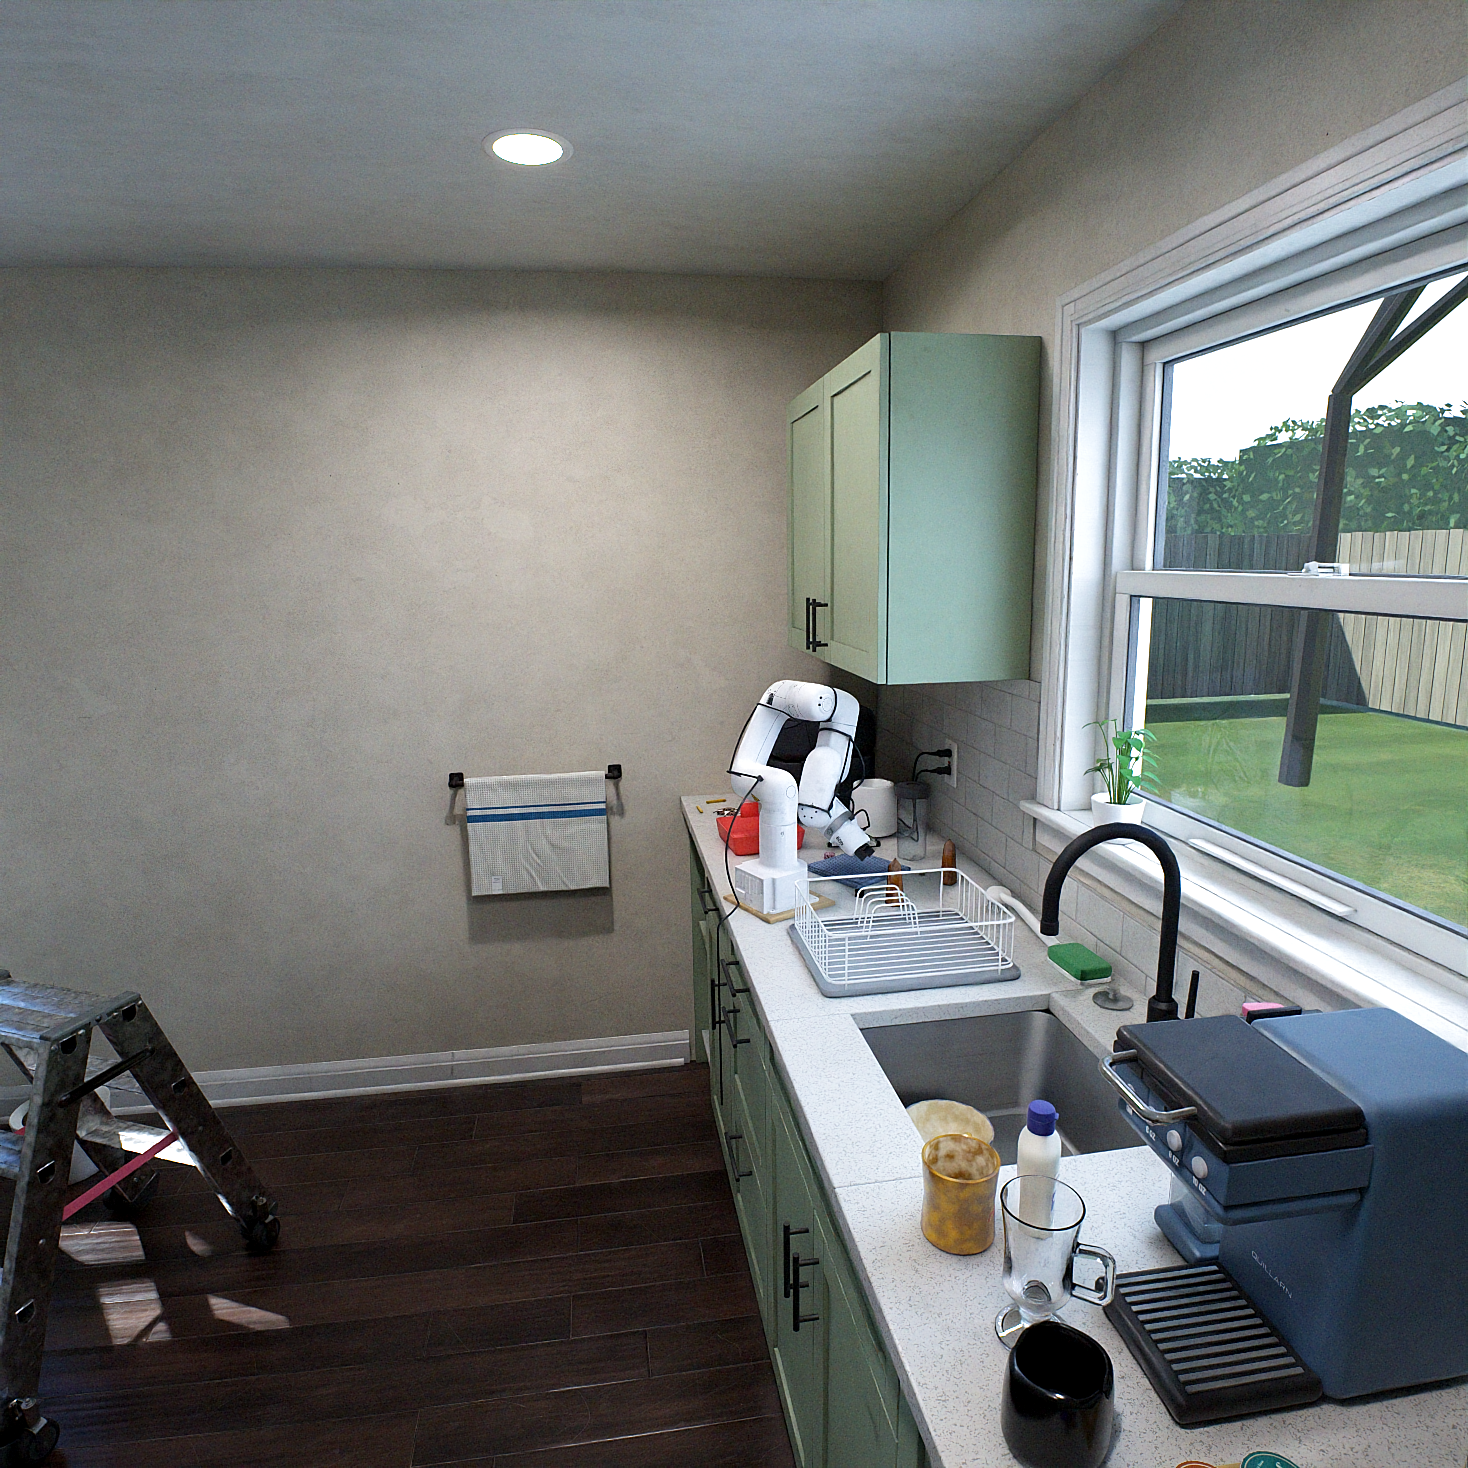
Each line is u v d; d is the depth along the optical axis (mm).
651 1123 2702
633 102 1592
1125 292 1475
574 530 2679
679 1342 1928
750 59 1456
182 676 2579
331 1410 1766
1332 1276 750
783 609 2820
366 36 1357
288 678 2626
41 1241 1685
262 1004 2784
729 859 2261
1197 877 1420
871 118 1666
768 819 1905
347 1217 2314
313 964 2787
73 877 2628
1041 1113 962
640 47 1414
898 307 2572
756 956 1709
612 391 2625
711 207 2094
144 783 2614
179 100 1521
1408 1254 734
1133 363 1637
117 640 2534
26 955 2646
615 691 2784
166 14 1273
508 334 2553
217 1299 2042
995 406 1789
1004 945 1735
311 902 2752
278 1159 2544
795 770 2513
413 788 2740
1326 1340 758
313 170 1829
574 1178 2461
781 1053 1374
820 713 1927
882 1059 1516
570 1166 2511
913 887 2048
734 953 2061
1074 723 1773
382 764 2713
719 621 2795
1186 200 1329
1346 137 1038
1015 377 1785
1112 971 1616
